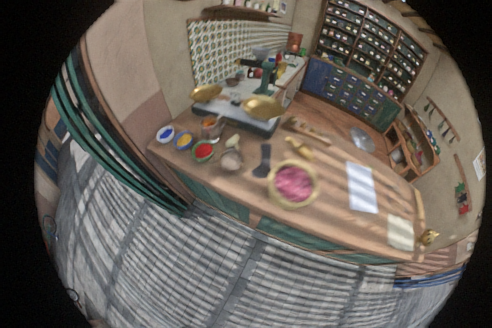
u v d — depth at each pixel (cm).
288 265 110.3
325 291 96.4
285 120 66.0
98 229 88.4
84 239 69.2
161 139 53.3
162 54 44.4
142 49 25.5
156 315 62.0
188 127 62.4
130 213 112.5
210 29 57.4
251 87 105.2
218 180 50.2
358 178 56.8
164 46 41.5
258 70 108.4
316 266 110.3
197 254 107.1
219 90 61.3
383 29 72.1
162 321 59.8
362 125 236.0
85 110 16.4
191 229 117.7
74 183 100.8
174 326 60.7
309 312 84.8
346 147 66.3
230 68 108.0
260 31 106.1
